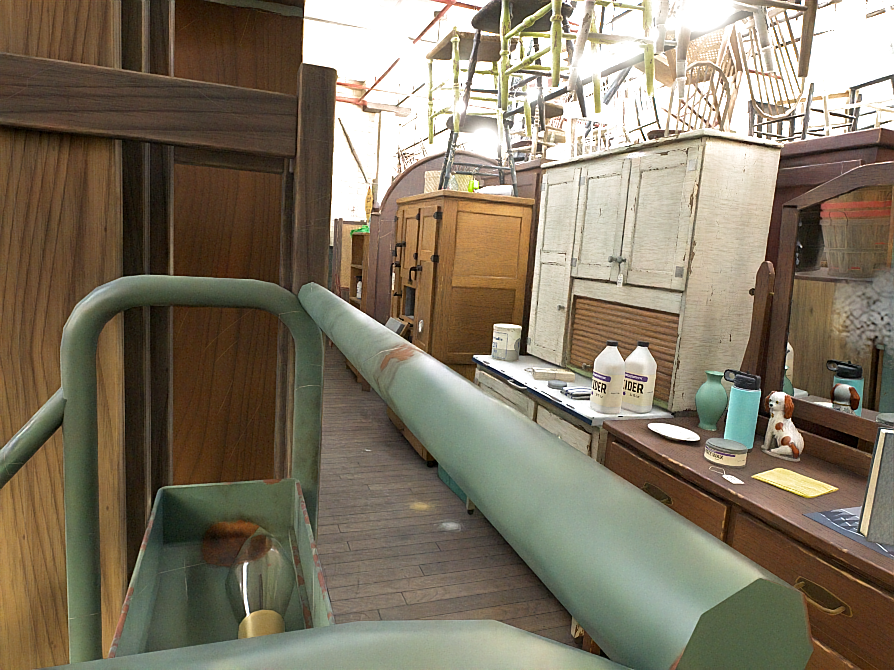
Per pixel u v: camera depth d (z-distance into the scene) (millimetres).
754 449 1667
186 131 549
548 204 2759
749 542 1314
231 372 1047
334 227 7672
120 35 566
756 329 1822
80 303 449
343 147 7737
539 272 2820
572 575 92
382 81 7550
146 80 532
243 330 1042
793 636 78
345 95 7639
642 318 2148
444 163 3698
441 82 2850
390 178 7801
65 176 544
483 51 2916
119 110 528
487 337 3510
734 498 1337
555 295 2684
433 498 3106
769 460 1579
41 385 566
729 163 1891
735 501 1334
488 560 2523
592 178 2414
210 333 1024
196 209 985
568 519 98
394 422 4182
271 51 984
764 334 1810
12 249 539
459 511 2974
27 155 531
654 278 2040
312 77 573
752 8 1571
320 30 5846
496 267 3457
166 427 693
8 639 595
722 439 1578
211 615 363
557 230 2677
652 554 83
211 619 359
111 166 555
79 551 470
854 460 1526
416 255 3677
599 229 2367
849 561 1085
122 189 598
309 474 525
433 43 5936
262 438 1084
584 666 64
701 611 71
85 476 464
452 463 145
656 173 2049
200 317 1014
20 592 591
